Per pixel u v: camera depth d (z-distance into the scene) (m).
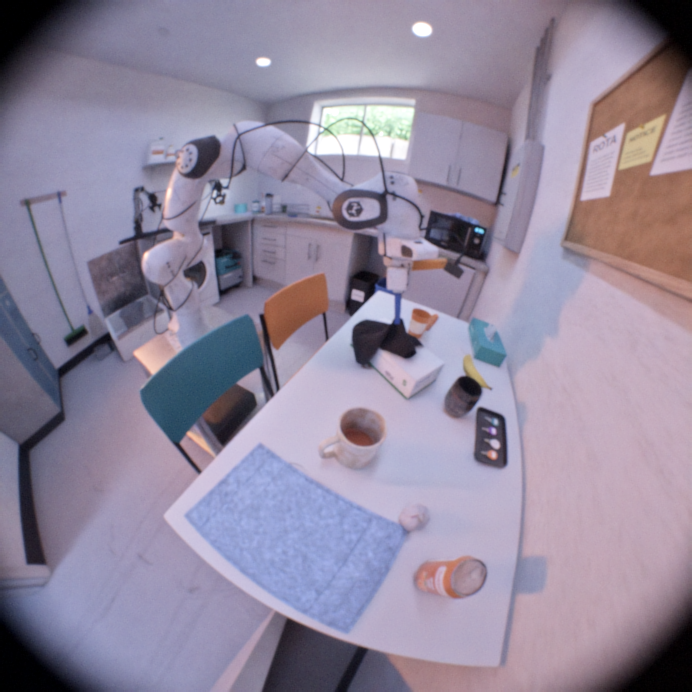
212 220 1.419
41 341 0.582
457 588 0.115
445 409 0.488
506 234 0.831
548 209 0.519
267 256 2.287
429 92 1.087
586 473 0.167
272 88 1.233
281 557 0.204
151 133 0.815
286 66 0.845
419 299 1.772
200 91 0.874
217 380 0.557
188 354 0.459
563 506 0.176
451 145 1.190
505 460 0.364
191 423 0.468
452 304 1.661
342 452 0.330
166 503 0.618
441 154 1.276
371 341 0.538
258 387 1.370
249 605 0.360
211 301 2.068
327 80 1.142
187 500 0.237
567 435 0.264
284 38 0.480
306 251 2.045
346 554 0.224
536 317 0.573
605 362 0.214
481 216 1.648
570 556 0.096
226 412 0.908
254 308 2.167
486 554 0.204
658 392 0.081
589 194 0.242
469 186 1.332
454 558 0.160
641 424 0.096
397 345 0.519
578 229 0.321
